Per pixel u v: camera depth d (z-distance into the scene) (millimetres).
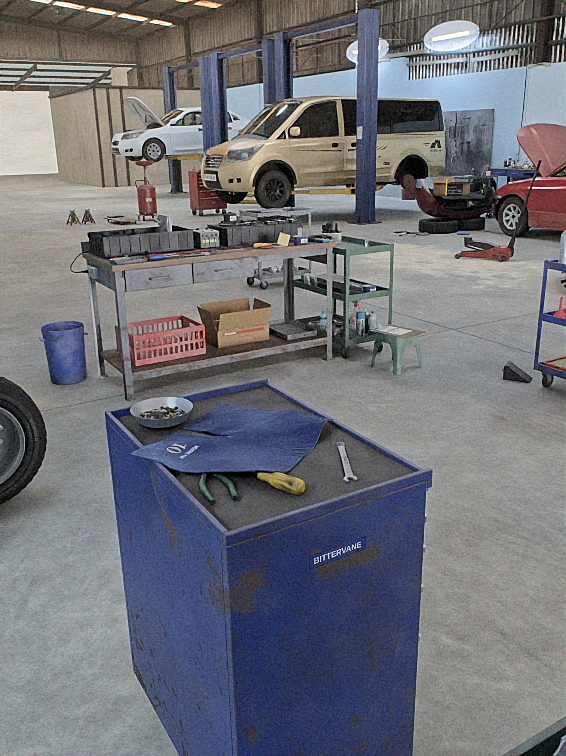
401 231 11986
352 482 1385
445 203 11696
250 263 4578
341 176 13350
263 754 1363
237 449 1535
